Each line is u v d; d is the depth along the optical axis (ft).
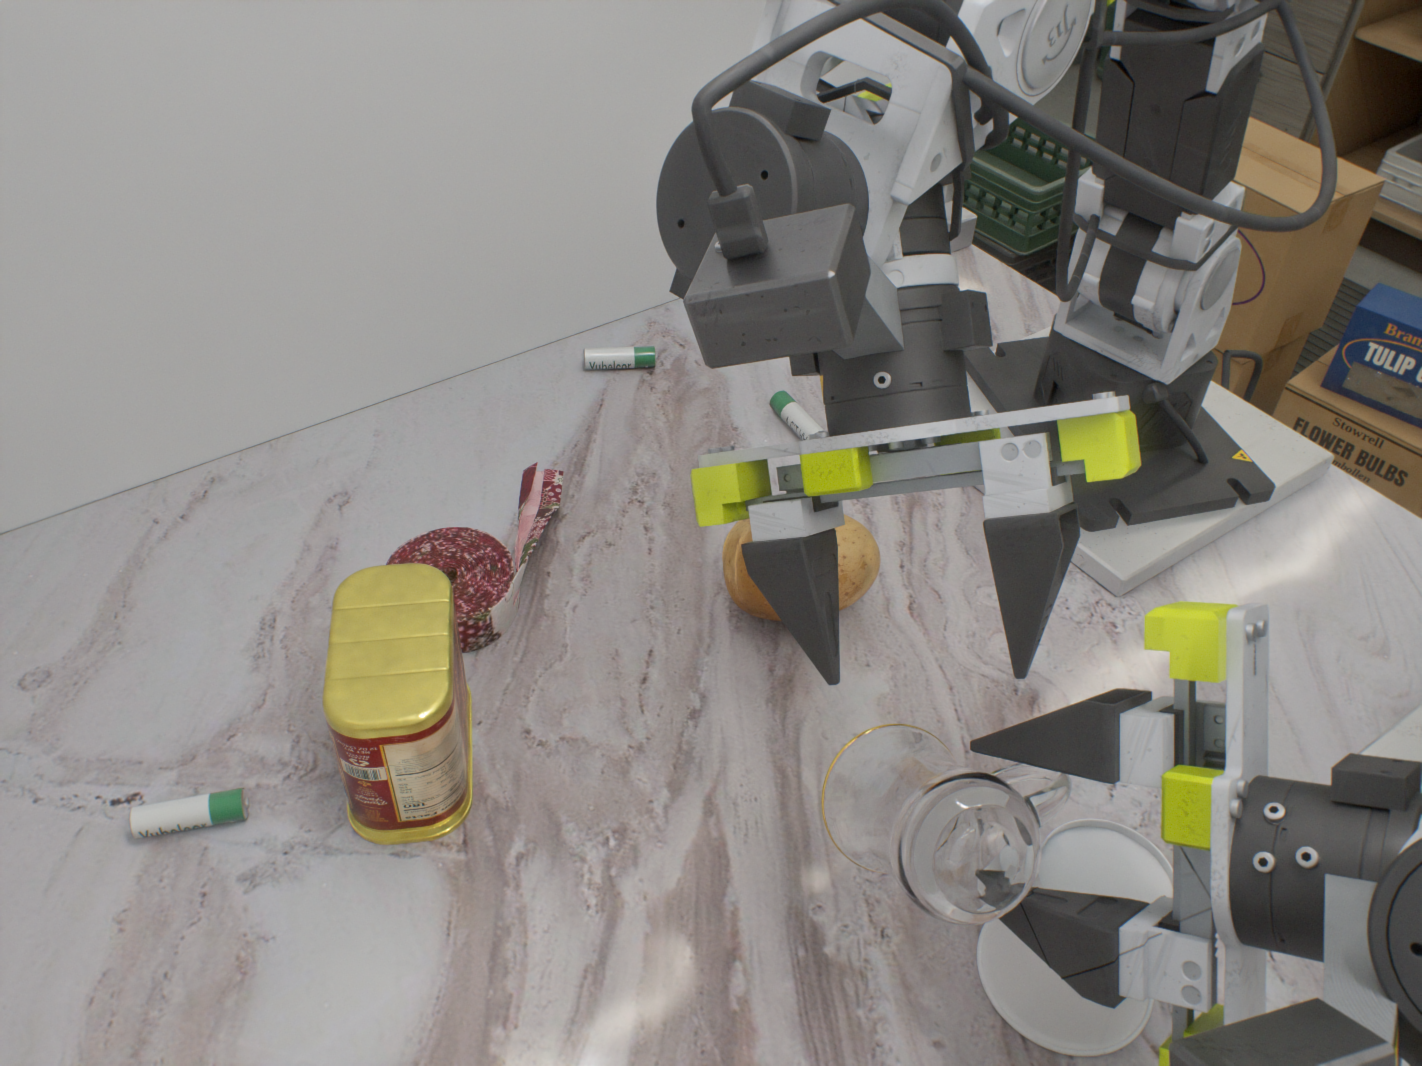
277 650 2.125
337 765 1.954
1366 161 9.805
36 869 1.798
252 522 2.360
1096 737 1.328
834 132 1.361
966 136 1.303
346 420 2.602
